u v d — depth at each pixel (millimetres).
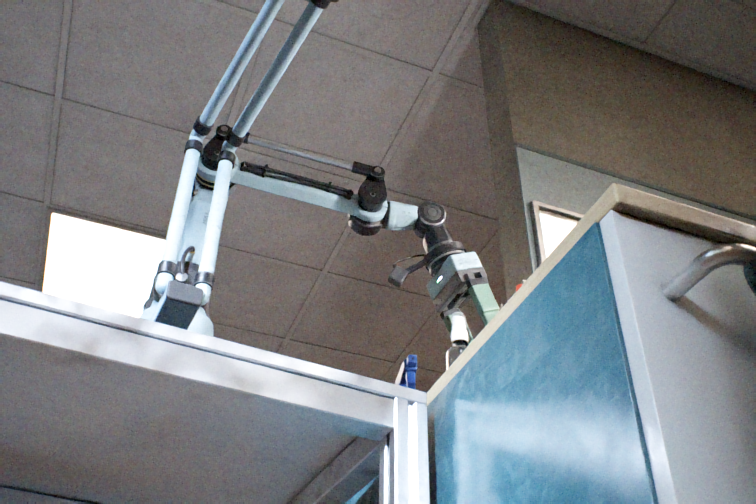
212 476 1065
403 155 3157
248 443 988
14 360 845
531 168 2124
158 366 789
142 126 3058
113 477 1071
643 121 2484
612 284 655
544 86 2394
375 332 4123
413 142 3103
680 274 629
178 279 1097
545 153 2180
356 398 871
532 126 2251
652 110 2543
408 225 1302
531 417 718
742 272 701
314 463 1030
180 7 2653
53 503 1112
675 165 2404
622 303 635
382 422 869
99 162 3209
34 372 864
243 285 3828
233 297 3904
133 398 905
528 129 2236
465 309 3955
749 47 2745
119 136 3100
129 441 988
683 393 586
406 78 2866
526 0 2614
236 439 980
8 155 3186
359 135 3079
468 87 2887
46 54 2806
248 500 1125
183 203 988
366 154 3156
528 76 2394
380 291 3850
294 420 859
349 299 3904
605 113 2431
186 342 816
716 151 2539
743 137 2656
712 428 576
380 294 3869
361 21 2685
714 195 2386
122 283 3805
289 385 843
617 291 646
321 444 988
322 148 3134
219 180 1038
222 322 4071
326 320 4045
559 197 2095
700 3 2615
